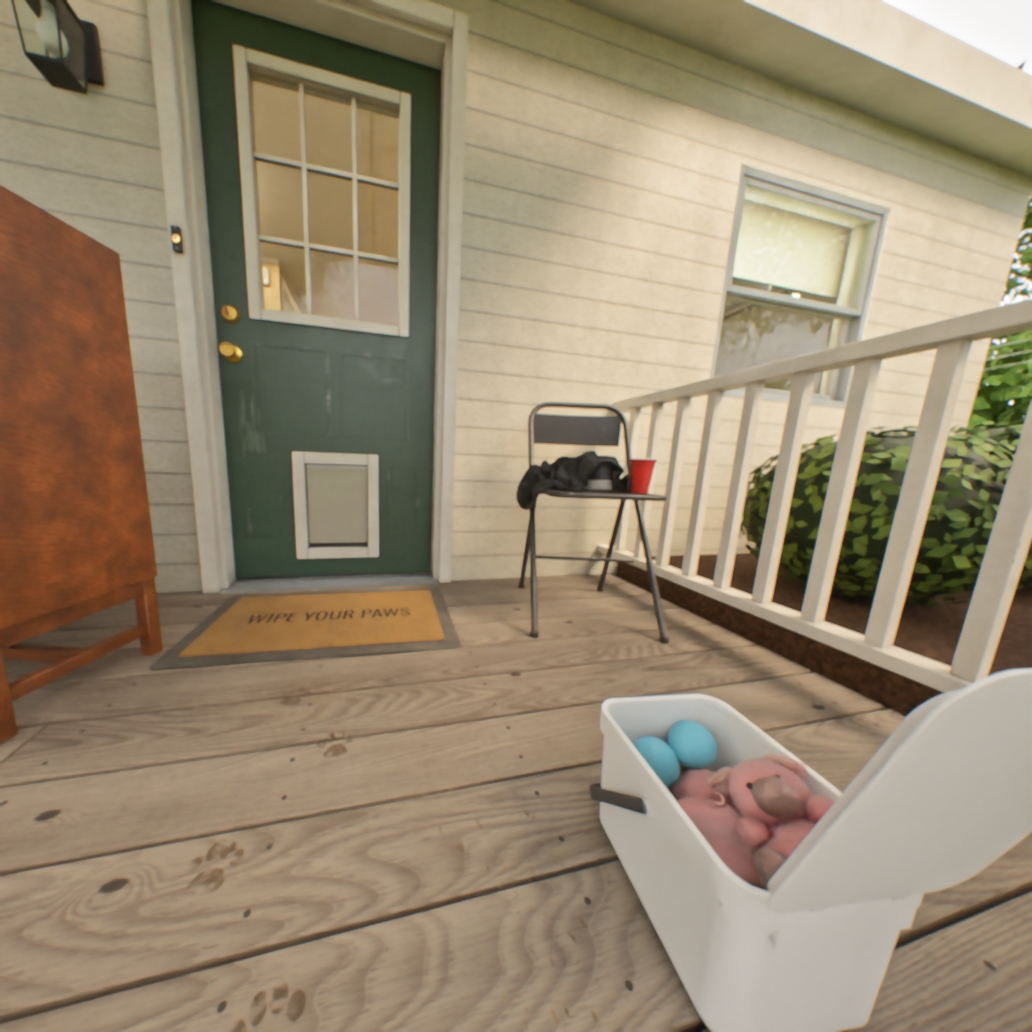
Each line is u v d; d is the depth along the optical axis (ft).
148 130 3.635
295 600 4.224
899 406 6.814
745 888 0.953
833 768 2.110
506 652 3.285
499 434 5.064
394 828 1.673
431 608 4.134
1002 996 1.197
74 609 2.401
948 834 0.813
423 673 2.910
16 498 2.057
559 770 2.057
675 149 4.934
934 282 6.469
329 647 3.235
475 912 1.369
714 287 5.449
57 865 1.475
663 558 4.525
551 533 5.540
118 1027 1.065
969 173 6.215
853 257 6.403
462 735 2.263
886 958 1.048
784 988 1.013
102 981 1.157
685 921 1.160
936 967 1.263
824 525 2.878
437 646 3.322
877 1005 1.166
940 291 6.541
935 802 0.735
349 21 3.928
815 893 0.873
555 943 1.288
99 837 1.589
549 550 5.584
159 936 1.269
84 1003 1.109
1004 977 1.243
